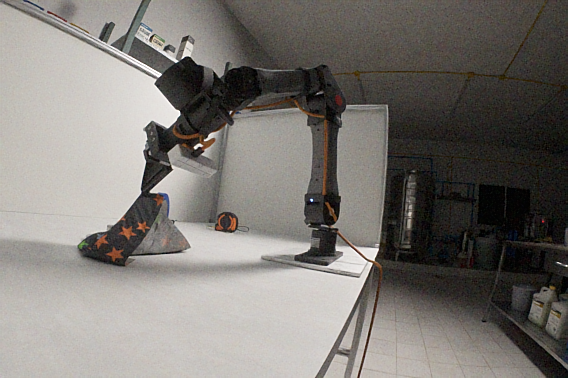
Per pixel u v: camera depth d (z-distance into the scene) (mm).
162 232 424
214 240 703
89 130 706
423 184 4068
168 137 370
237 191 1339
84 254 292
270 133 1285
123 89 801
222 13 1976
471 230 4354
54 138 593
